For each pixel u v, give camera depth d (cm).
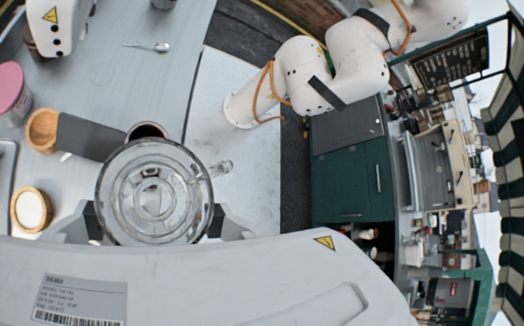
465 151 91.1
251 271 6.8
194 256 6.7
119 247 5.8
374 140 129.5
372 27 26.0
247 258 7.4
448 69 113.1
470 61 95.2
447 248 863.1
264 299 5.7
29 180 21.7
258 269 7.0
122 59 37.8
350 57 28.5
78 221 6.8
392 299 6.3
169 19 47.0
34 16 5.1
